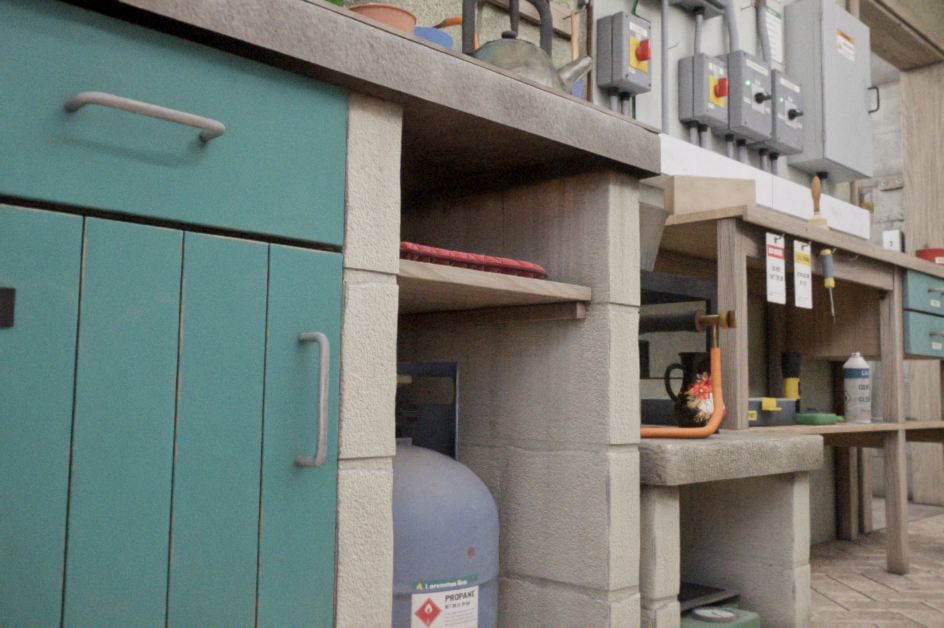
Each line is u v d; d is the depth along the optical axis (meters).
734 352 1.855
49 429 0.720
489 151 1.442
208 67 0.838
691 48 2.490
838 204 2.884
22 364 0.709
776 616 1.630
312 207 0.912
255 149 0.869
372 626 0.942
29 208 0.720
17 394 0.705
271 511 0.859
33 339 0.716
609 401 1.255
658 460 1.303
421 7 1.805
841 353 2.618
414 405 1.254
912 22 3.755
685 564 1.768
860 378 2.428
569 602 1.277
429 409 1.361
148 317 0.784
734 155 2.627
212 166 0.836
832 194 3.096
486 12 1.940
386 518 0.964
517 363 1.381
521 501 1.352
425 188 1.701
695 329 1.591
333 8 0.916
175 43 0.816
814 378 2.967
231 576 0.826
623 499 1.265
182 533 0.795
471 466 1.432
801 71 2.852
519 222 1.401
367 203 0.970
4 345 0.700
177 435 0.797
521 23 2.020
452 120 1.282
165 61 0.808
